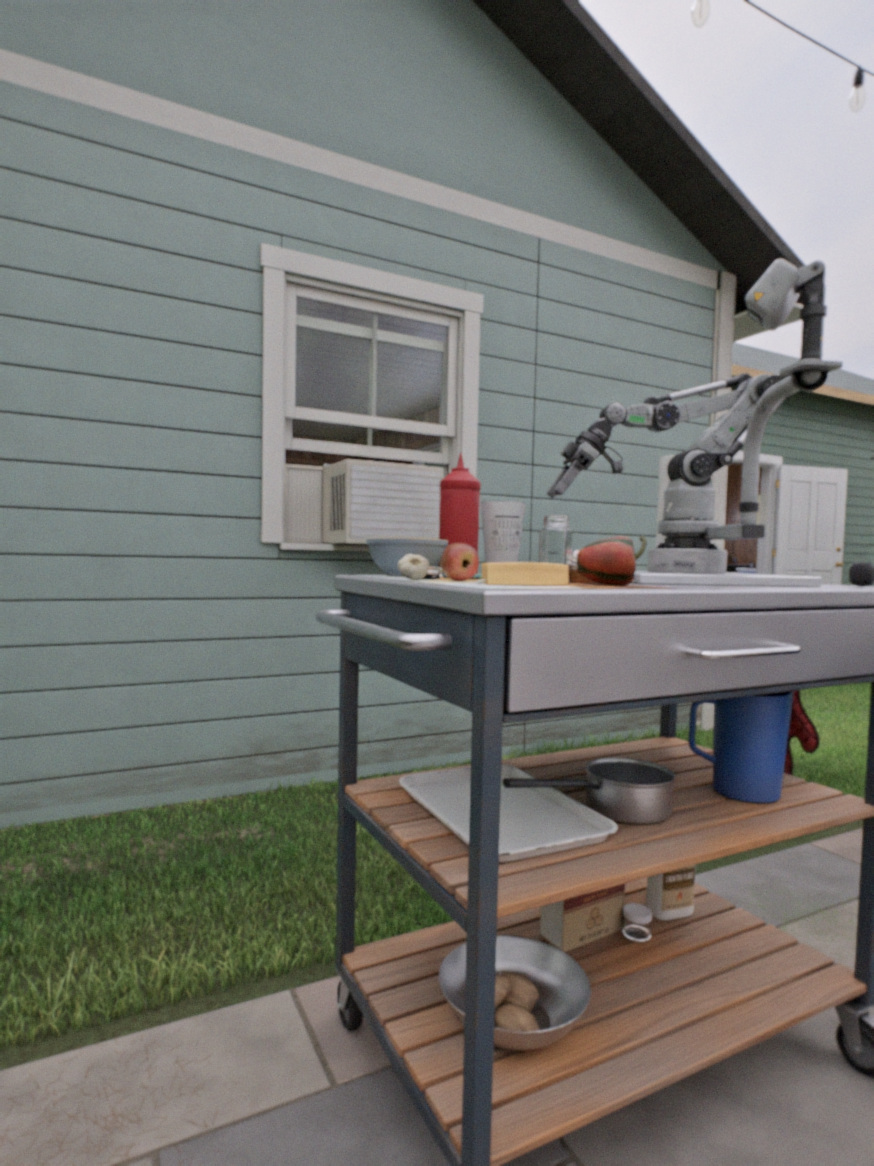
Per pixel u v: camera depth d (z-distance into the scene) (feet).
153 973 4.652
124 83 7.318
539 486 10.175
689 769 4.609
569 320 10.245
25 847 6.756
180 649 7.942
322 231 8.418
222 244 7.886
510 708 2.666
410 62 8.816
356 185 8.585
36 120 6.972
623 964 4.160
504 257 9.654
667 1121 3.639
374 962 4.131
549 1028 3.555
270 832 7.168
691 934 4.512
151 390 7.630
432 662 3.015
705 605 3.108
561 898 2.880
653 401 4.269
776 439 23.899
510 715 2.686
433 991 3.863
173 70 7.532
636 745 5.166
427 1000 3.783
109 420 7.453
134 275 7.480
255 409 8.175
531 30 9.219
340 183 8.488
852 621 3.675
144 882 6.047
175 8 7.503
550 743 10.571
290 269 8.201
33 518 7.176
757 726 3.920
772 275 3.022
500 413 9.778
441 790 4.050
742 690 3.320
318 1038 4.206
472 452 9.542
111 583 7.560
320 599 8.698
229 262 7.934
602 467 10.717
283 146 8.134
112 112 7.285
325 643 8.766
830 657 3.603
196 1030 4.249
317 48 8.250
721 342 11.702
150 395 7.629
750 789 3.958
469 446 9.514
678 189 10.602
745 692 3.323
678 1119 3.653
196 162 7.701
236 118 7.869
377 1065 3.994
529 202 9.788
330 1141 3.466
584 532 10.633
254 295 8.088
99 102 7.221
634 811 3.592
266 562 8.348
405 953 4.229
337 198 8.482
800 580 3.756
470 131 9.279
